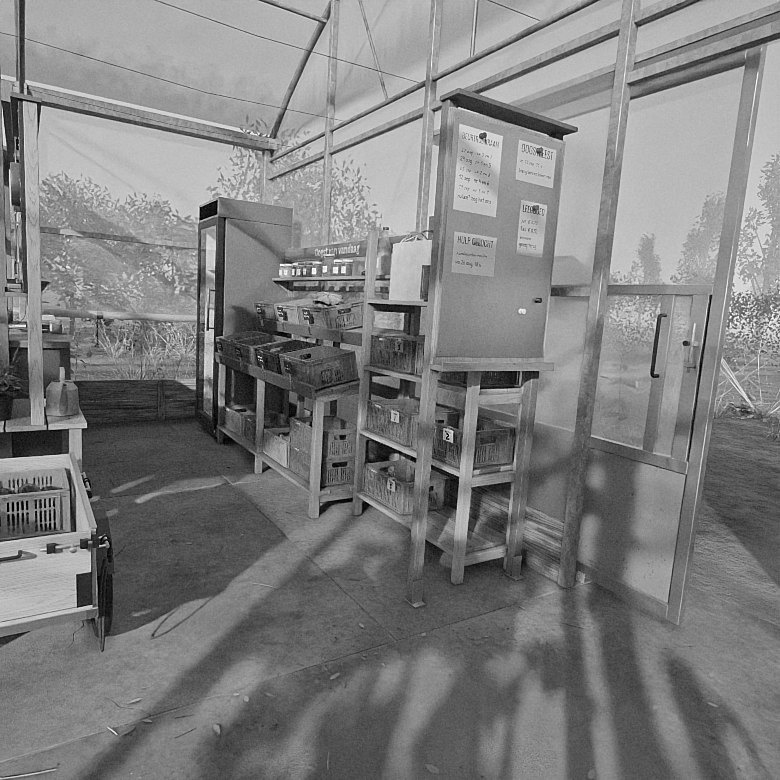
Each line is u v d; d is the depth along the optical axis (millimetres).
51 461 2295
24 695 1664
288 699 1717
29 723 1559
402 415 2885
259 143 5363
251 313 4711
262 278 4715
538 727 1667
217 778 1417
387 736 1594
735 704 1826
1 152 2693
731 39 1916
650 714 1754
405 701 1741
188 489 3521
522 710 1734
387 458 3784
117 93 4660
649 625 2273
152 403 5327
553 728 1667
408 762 1507
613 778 1498
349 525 3109
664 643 2151
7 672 1757
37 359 2286
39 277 2247
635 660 2031
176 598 2248
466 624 2195
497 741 1602
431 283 2152
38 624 1568
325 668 1880
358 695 1754
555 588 2535
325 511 3296
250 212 4580
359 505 3264
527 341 2405
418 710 1705
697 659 2060
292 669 1859
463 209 2123
